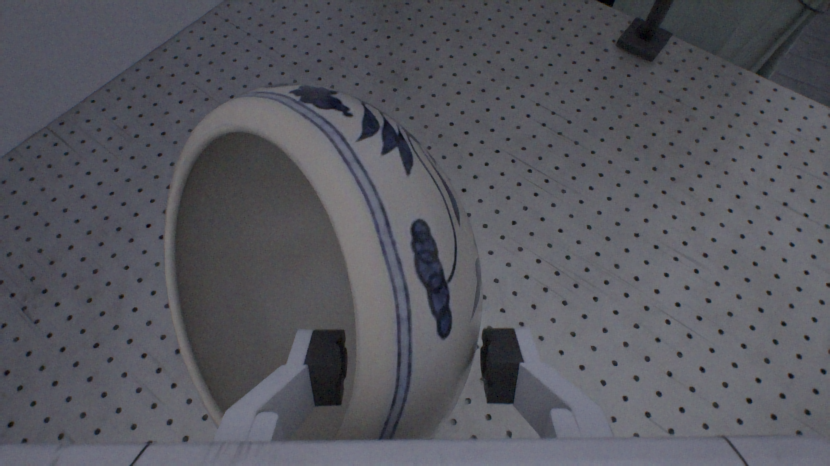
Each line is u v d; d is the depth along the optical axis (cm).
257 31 69.9
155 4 64.6
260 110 13.8
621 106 62.8
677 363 47.7
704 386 46.7
